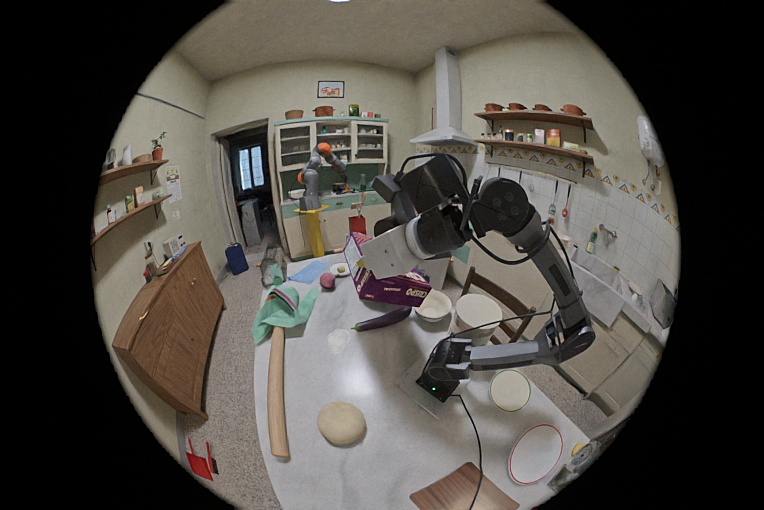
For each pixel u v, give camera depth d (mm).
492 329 369
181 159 947
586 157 621
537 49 468
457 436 253
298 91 1761
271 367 374
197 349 746
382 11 658
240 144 4297
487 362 270
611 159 459
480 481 112
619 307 376
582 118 489
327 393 371
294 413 299
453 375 296
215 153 1683
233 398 704
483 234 194
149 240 555
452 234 208
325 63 1662
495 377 373
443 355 330
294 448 209
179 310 682
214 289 1330
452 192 193
